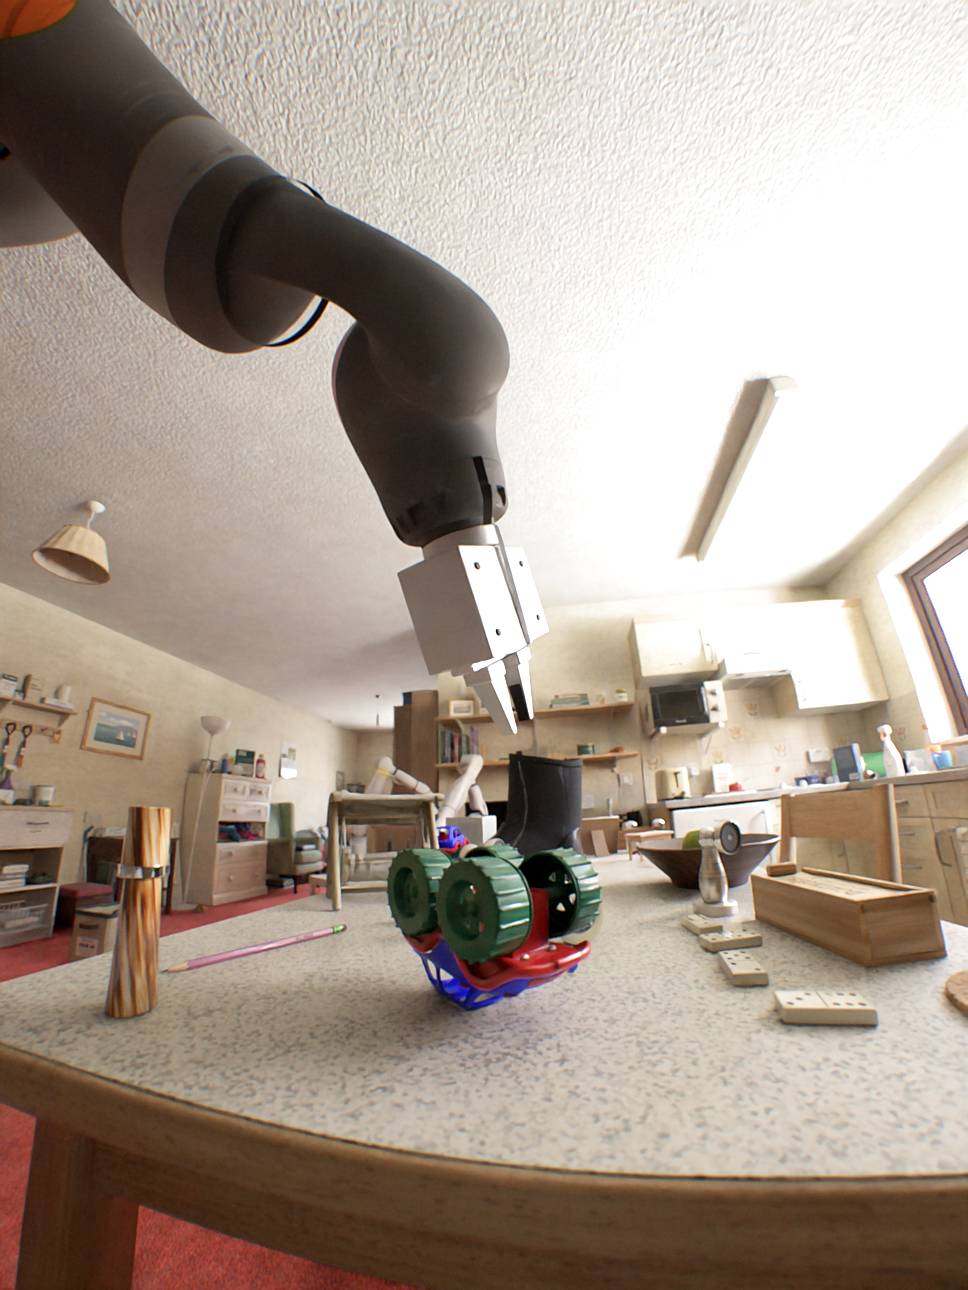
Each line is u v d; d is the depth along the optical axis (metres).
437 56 0.655
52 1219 0.185
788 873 0.383
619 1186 0.111
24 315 1.014
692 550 2.495
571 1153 0.124
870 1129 0.116
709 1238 0.101
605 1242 0.105
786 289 1.070
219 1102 0.146
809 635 2.487
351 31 0.617
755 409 1.500
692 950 0.319
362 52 0.644
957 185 0.794
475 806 2.257
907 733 2.133
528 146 0.795
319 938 0.393
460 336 0.239
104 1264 0.192
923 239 0.907
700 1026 0.200
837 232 0.918
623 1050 0.186
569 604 3.196
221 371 1.290
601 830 1.137
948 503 1.721
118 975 0.211
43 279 0.939
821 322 1.153
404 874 0.284
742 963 0.258
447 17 0.608
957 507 1.676
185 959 0.306
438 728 3.121
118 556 2.247
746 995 0.228
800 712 2.492
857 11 0.577
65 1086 0.152
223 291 0.224
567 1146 0.127
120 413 1.383
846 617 2.468
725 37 0.623
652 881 0.657
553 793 0.772
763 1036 0.182
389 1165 0.124
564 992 0.263
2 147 0.203
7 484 1.620
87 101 0.169
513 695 0.370
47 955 1.917
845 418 1.501
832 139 0.748
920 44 0.604
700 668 2.567
